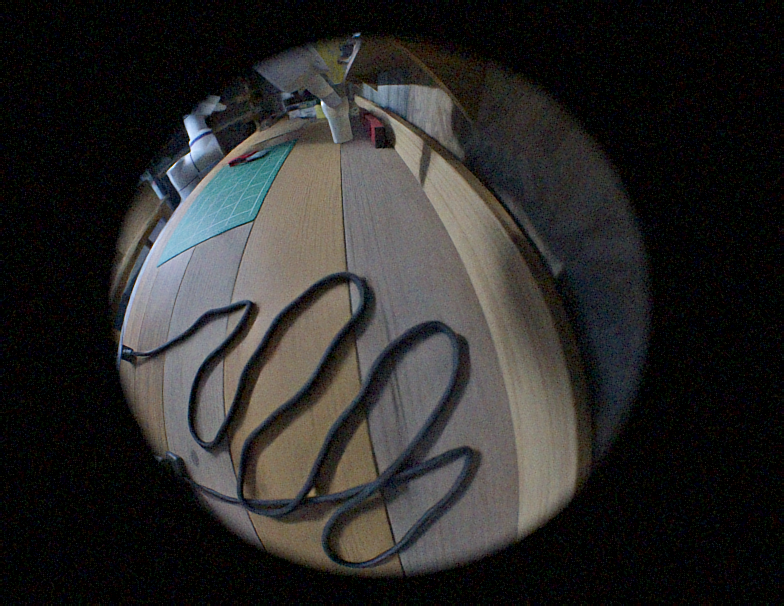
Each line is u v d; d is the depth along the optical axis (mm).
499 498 84
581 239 84
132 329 143
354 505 85
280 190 256
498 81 74
